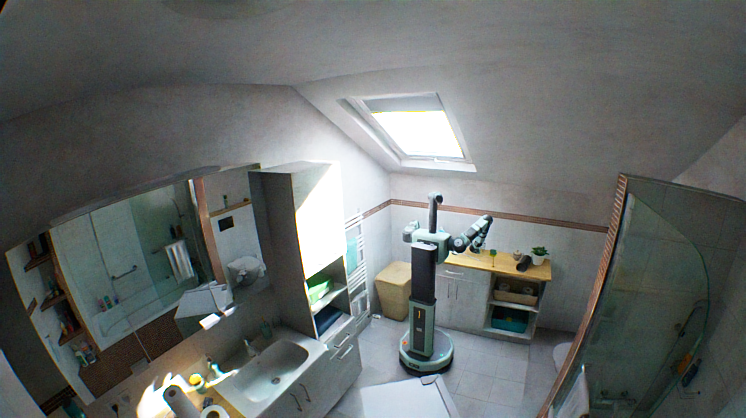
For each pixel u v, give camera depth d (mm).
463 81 1313
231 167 1232
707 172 1045
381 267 3180
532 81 1167
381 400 1239
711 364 703
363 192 2649
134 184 813
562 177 2138
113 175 704
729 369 550
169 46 482
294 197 1372
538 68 1068
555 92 1188
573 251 2519
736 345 562
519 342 2674
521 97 1314
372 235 2901
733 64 322
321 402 1551
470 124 1724
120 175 738
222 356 1310
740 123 672
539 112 1394
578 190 2303
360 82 1492
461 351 2634
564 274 2621
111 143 668
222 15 328
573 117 1332
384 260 3229
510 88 1269
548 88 1178
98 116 575
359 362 2209
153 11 280
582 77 1019
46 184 378
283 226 1464
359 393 2117
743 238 676
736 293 667
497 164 2238
